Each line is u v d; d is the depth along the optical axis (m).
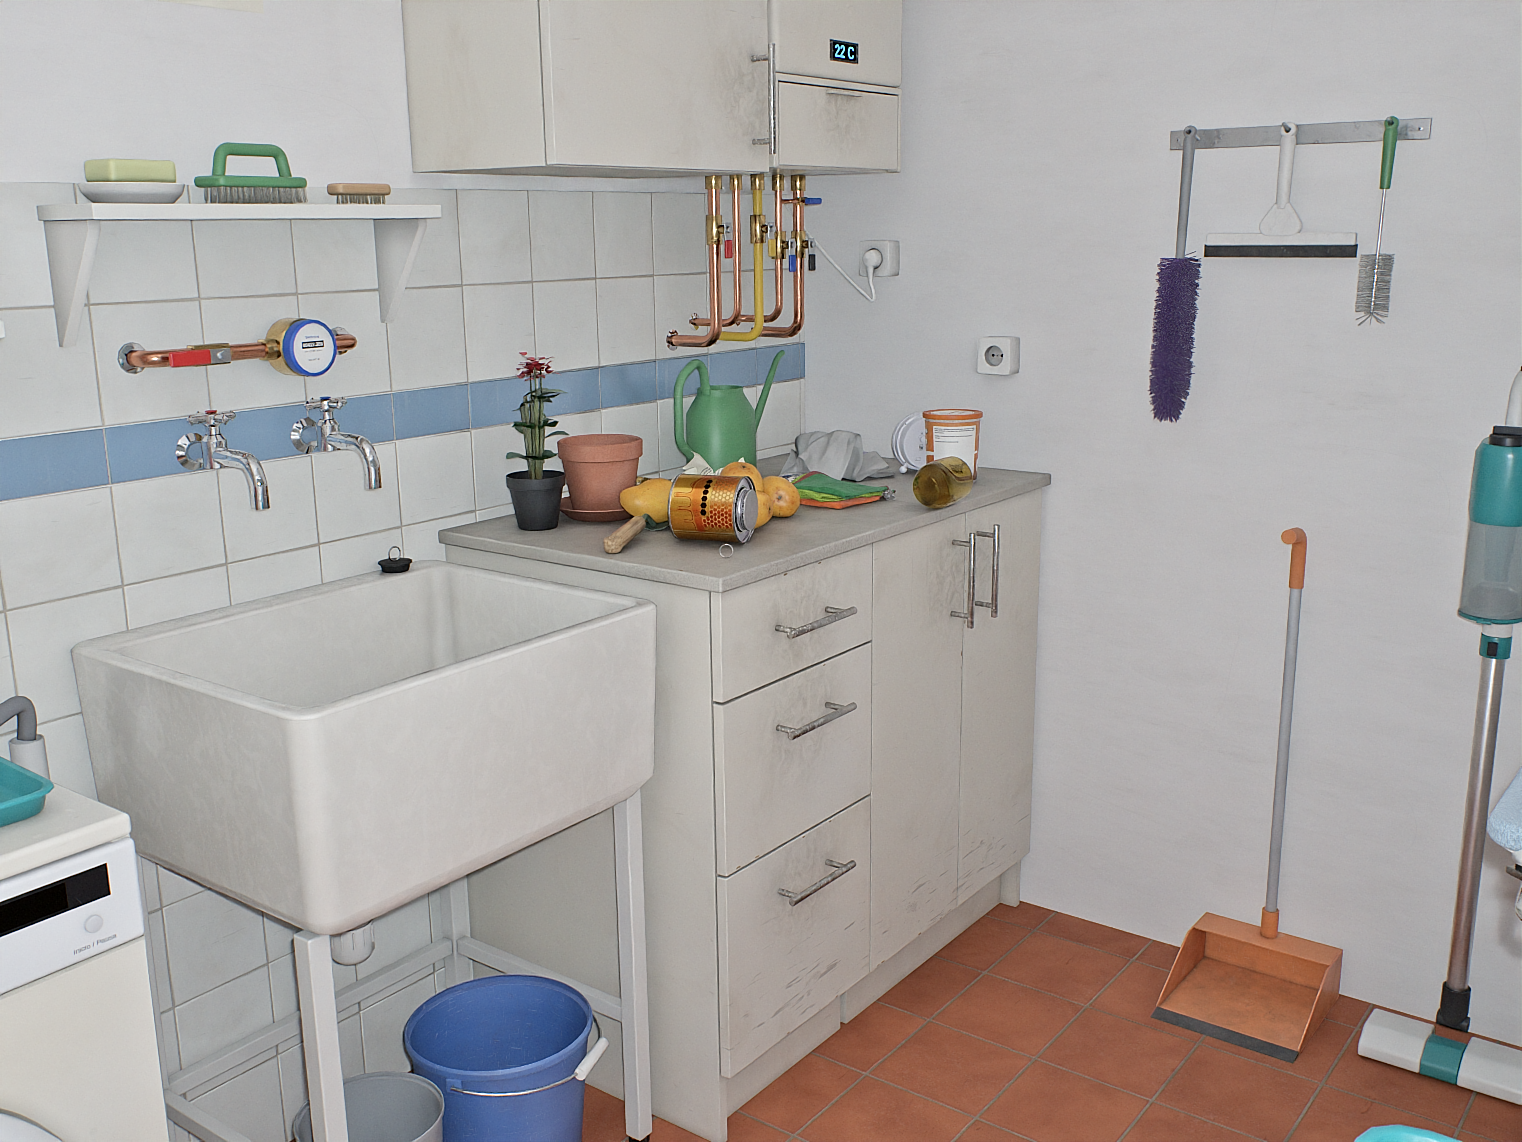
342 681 2.111
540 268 2.395
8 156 1.697
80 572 1.829
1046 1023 2.521
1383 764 2.477
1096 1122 2.242
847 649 2.260
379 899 1.664
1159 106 2.486
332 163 2.053
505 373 2.363
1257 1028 2.488
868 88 2.577
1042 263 2.673
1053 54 2.581
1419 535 2.368
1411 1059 2.349
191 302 1.902
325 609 2.073
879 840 2.422
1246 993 2.602
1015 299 2.720
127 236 1.820
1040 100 2.613
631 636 1.948
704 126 2.228
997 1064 2.400
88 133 1.769
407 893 1.707
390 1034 2.354
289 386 2.039
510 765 1.801
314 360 1.977
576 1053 2.042
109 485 1.850
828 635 2.211
